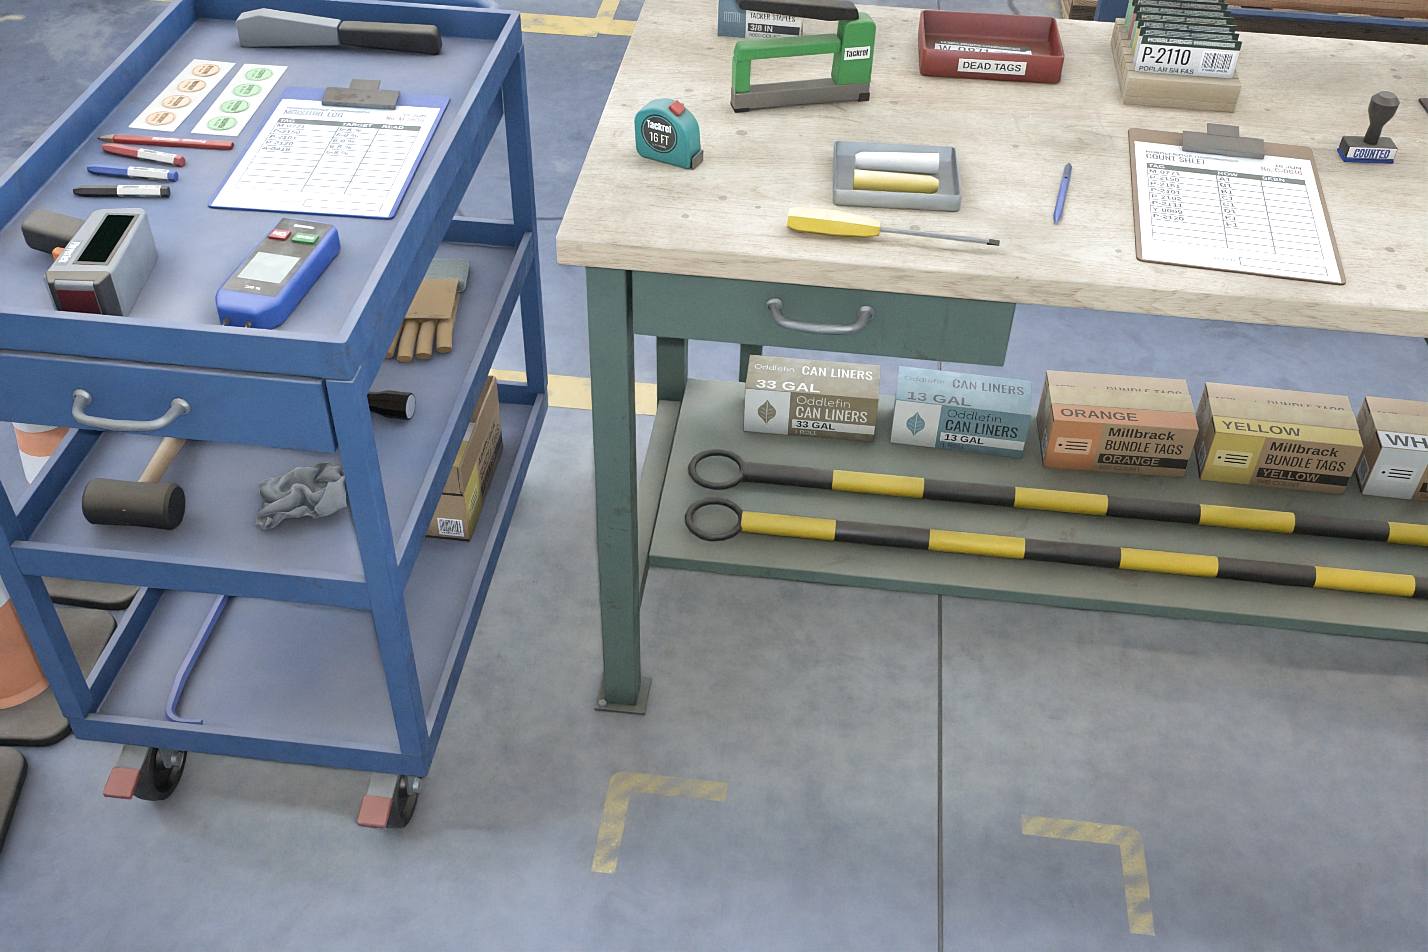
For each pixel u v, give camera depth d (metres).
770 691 2.272
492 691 2.258
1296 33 4.031
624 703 2.234
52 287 1.478
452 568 2.220
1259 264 1.587
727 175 1.712
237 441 1.543
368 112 1.892
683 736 2.201
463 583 2.196
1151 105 1.874
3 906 1.952
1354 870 2.051
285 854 2.025
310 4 2.067
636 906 1.978
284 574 1.685
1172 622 2.408
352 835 2.052
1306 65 1.980
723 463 2.373
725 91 1.876
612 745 2.184
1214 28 1.867
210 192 1.736
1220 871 2.044
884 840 2.069
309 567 1.755
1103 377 2.405
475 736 2.190
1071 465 2.378
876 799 2.122
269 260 1.565
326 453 1.916
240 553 1.770
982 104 1.867
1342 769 2.186
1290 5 4.020
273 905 1.964
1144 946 1.952
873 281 1.591
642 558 2.236
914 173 1.721
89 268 1.496
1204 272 1.579
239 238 1.660
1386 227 1.661
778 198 1.674
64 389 1.521
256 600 2.158
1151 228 1.639
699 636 2.357
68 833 2.042
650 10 2.061
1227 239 1.625
